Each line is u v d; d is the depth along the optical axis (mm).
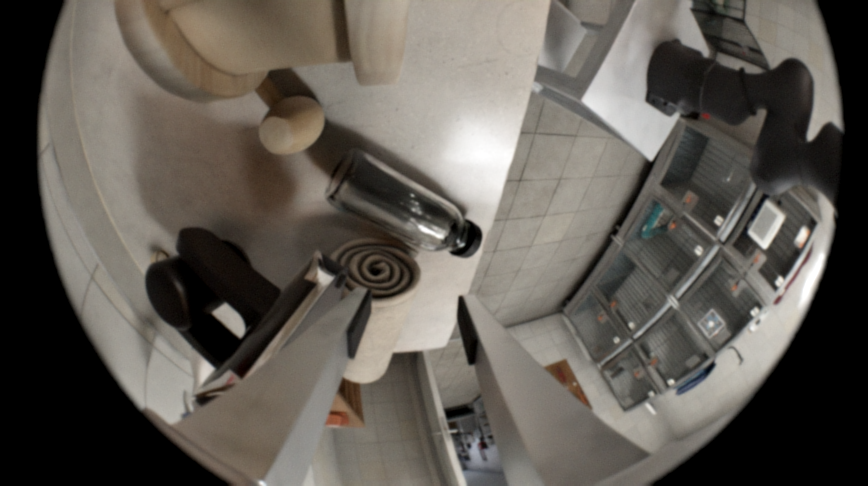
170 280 132
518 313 2415
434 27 208
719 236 1085
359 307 79
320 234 276
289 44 72
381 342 257
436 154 263
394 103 230
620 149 1634
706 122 1688
